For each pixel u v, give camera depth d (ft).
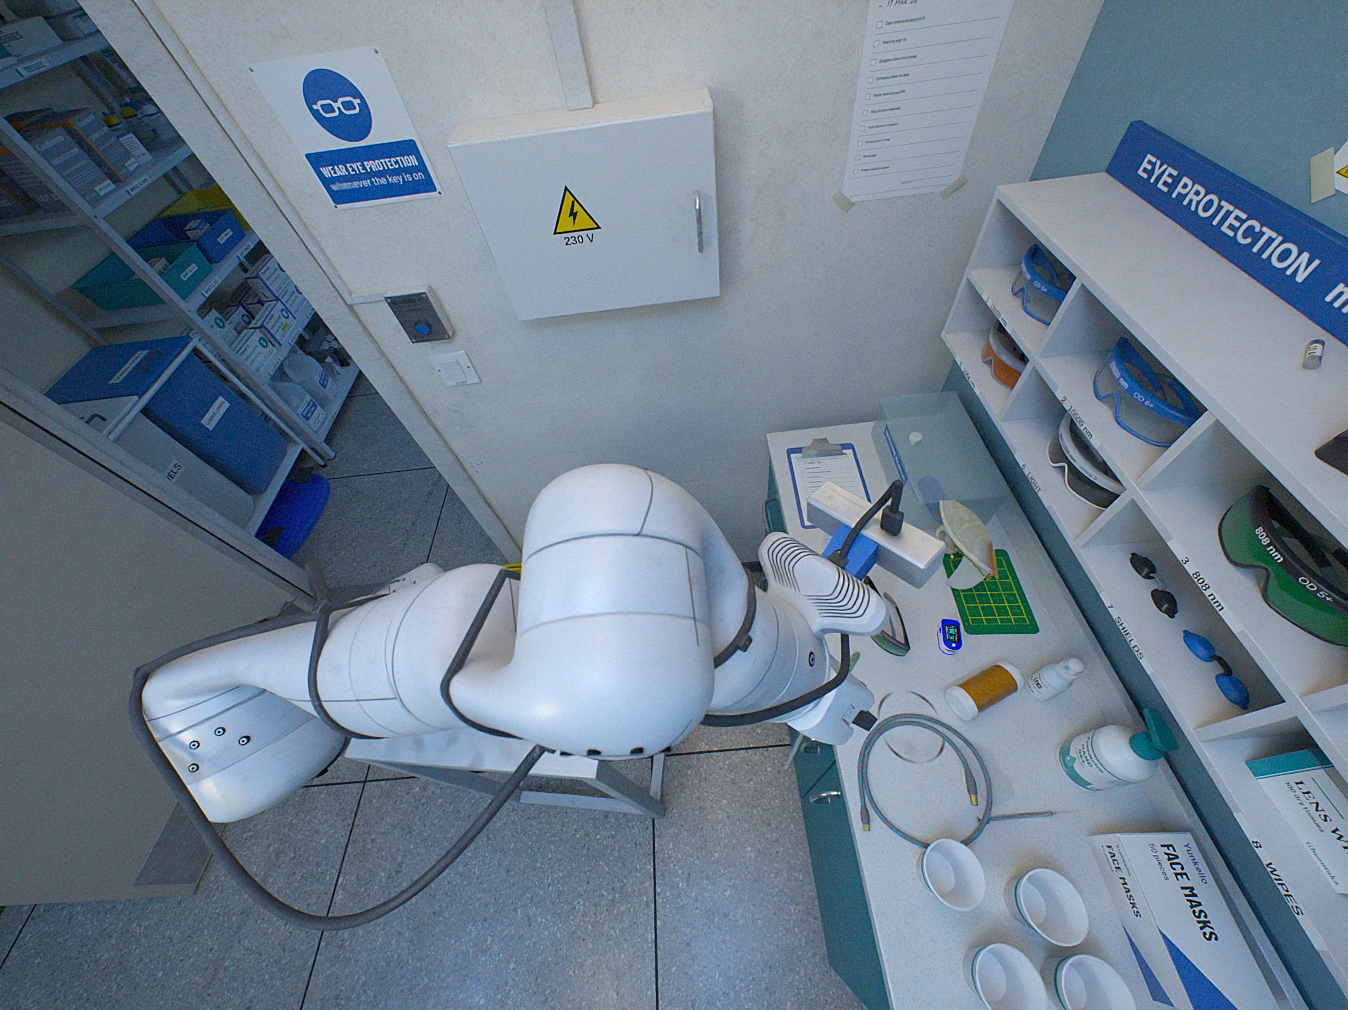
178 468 6.322
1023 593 3.164
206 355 6.793
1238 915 2.089
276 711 1.004
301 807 5.535
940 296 3.585
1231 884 2.132
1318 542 1.552
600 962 4.536
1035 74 2.583
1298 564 1.440
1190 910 2.061
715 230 2.809
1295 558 1.451
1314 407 1.468
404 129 2.599
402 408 4.041
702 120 2.392
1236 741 1.686
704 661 0.536
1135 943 2.162
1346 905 1.428
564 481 0.587
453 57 2.391
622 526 0.546
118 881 4.519
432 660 0.611
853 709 1.091
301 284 3.175
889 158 2.849
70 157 5.464
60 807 4.151
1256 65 1.795
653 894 4.790
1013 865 2.389
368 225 2.968
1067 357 2.269
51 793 4.100
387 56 2.374
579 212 2.688
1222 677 1.790
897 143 2.791
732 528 5.876
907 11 2.357
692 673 0.511
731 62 2.469
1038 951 2.208
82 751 4.303
